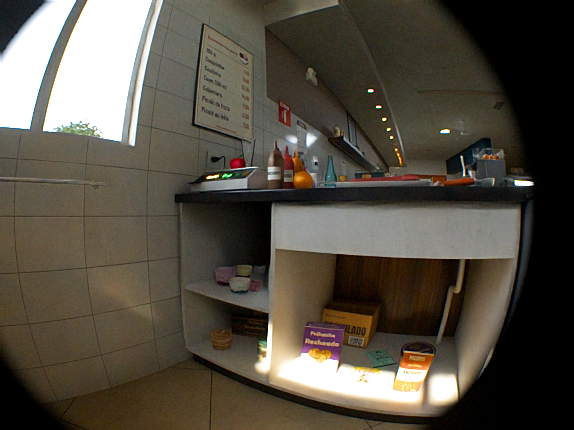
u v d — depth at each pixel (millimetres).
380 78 2920
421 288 1126
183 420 731
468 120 3596
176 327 1204
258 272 1489
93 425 560
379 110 3572
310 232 818
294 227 852
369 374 821
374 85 2771
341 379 860
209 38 1335
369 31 2025
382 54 2413
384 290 1261
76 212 832
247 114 1642
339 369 943
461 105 3095
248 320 1350
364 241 710
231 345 1238
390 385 734
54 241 753
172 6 1099
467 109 3153
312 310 1194
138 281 1050
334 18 1632
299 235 841
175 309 1207
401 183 631
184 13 1175
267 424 731
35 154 680
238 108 1568
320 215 798
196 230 1267
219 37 1404
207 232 1327
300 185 912
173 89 1181
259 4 1805
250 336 1347
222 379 1070
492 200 441
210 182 1118
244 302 990
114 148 957
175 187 1222
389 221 665
